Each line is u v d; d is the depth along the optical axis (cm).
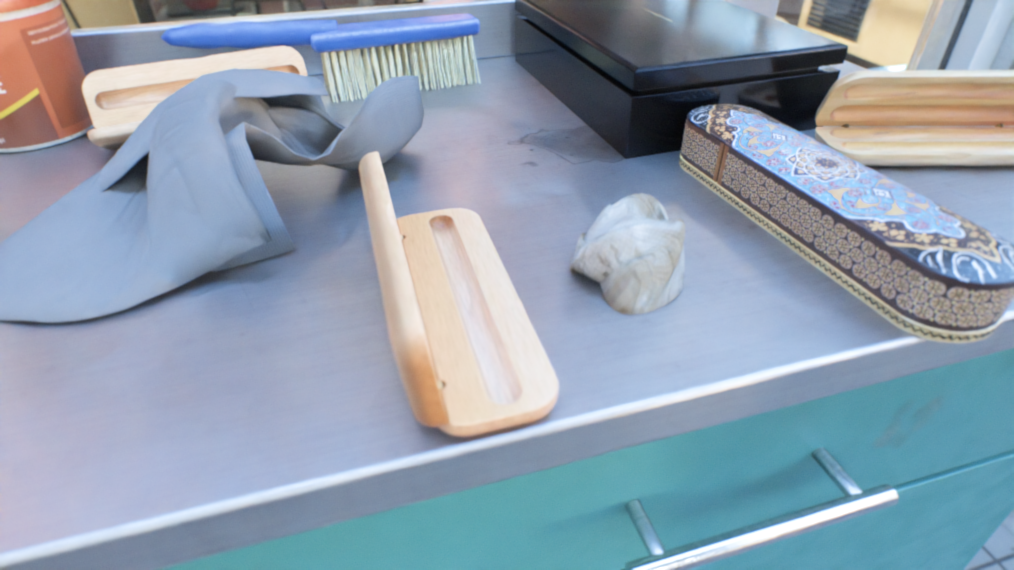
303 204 42.2
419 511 30.1
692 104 46.4
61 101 49.7
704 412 28.7
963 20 101.0
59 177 45.9
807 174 36.1
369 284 34.6
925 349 31.2
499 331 29.2
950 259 28.9
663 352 29.8
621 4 59.5
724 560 43.7
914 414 39.2
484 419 24.8
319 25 55.3
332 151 40.9
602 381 28.3
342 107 57.1
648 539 33.3
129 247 35.4
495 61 68.0
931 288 29.1
